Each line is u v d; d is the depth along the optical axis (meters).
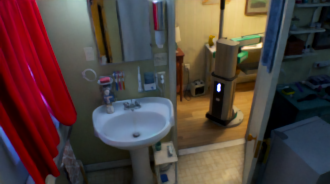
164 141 2.423
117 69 1.903
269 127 2.426
